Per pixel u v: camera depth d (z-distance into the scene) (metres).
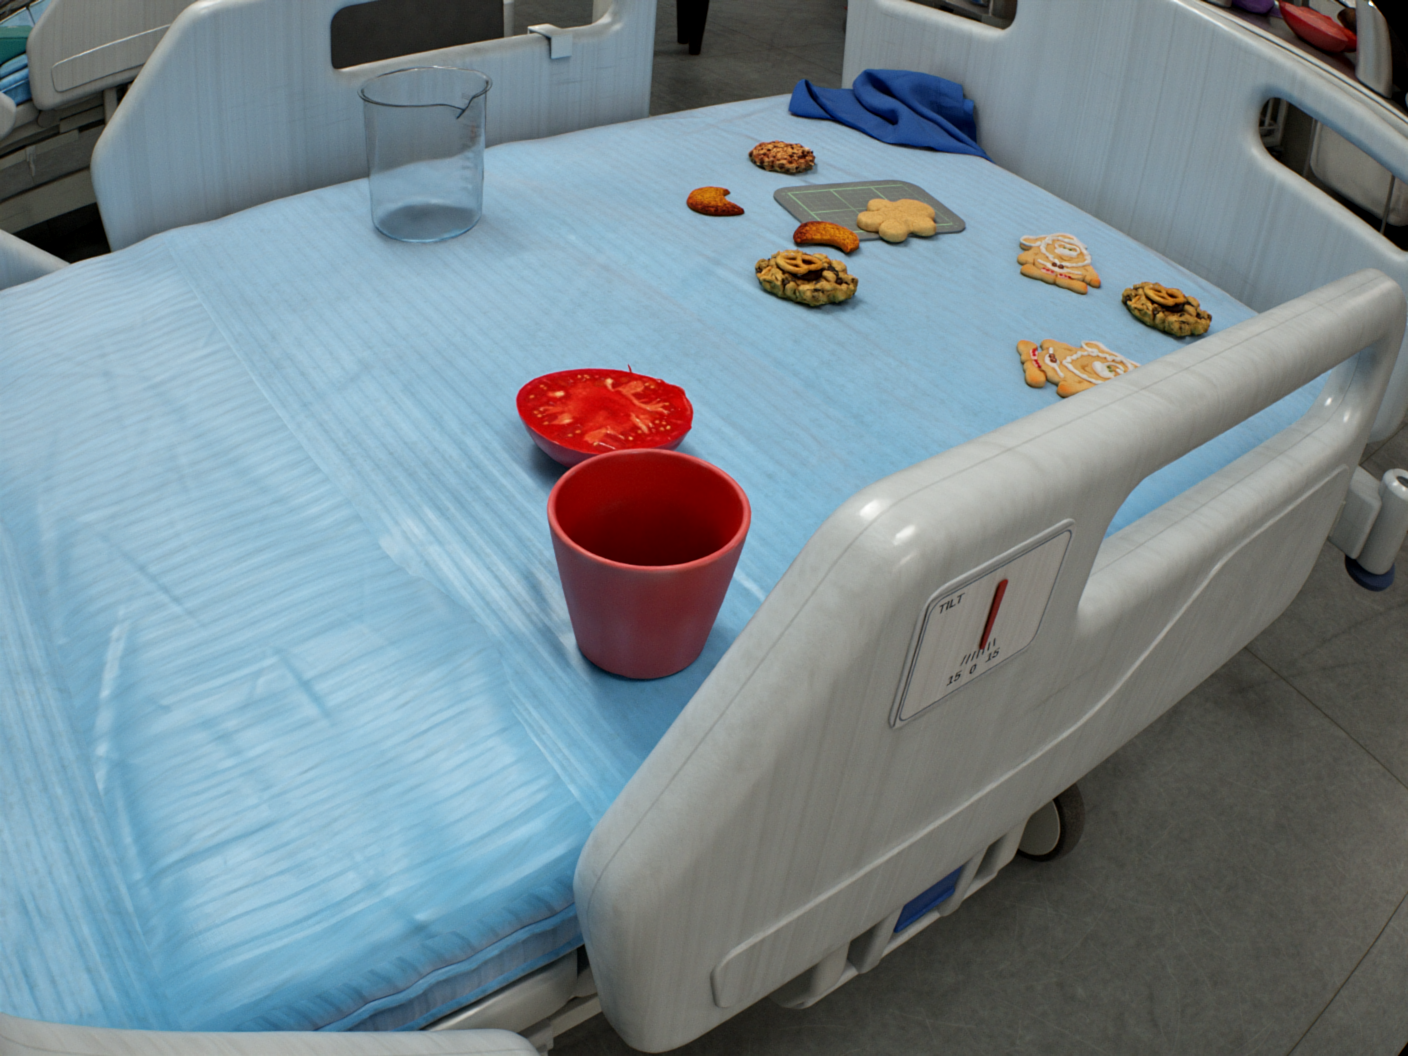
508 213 1.135
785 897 0.549
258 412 0.847
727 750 0.454
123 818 0.564
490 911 0.564
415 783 0.608
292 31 1.096
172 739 0.608
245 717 0.627
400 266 1.037
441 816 0.593
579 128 1.396
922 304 1.045
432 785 0.608
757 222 1.151
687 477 0.683
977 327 1.021
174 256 1.039
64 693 0.625
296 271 1.021
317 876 0.555
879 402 0.912
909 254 1.124
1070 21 1.235
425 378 0.895
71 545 0.721
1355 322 0.643
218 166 1.137
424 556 0.744
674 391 0.834
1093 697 0.668
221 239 1.076
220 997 0.494
